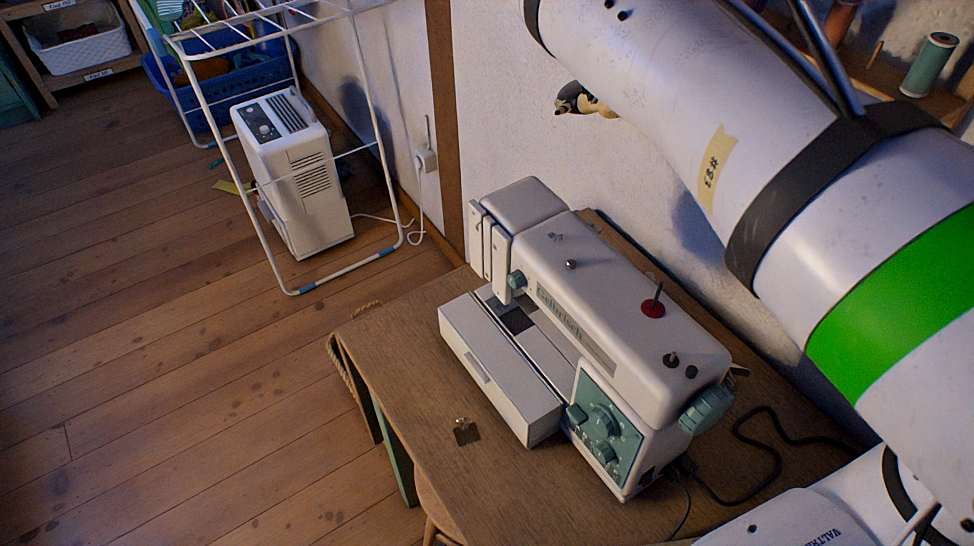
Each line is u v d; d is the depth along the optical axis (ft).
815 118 0.980
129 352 6.259
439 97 5.418
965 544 1.590
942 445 0.804
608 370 2.296
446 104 5.356
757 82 1.077
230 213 7.615
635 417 2.256
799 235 0.940
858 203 0.883
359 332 3.377
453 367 3.219
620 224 3.904
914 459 0.864
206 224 7.490
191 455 5.511
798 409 3.031
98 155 8.423
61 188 7.973
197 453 5.523
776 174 0.966
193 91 8.153
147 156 8.394
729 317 3.398
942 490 0.838
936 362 0.793
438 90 5.372
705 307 3.538
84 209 7.700
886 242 0.848
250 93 8.676
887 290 0.840
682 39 1.197
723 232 1.115
